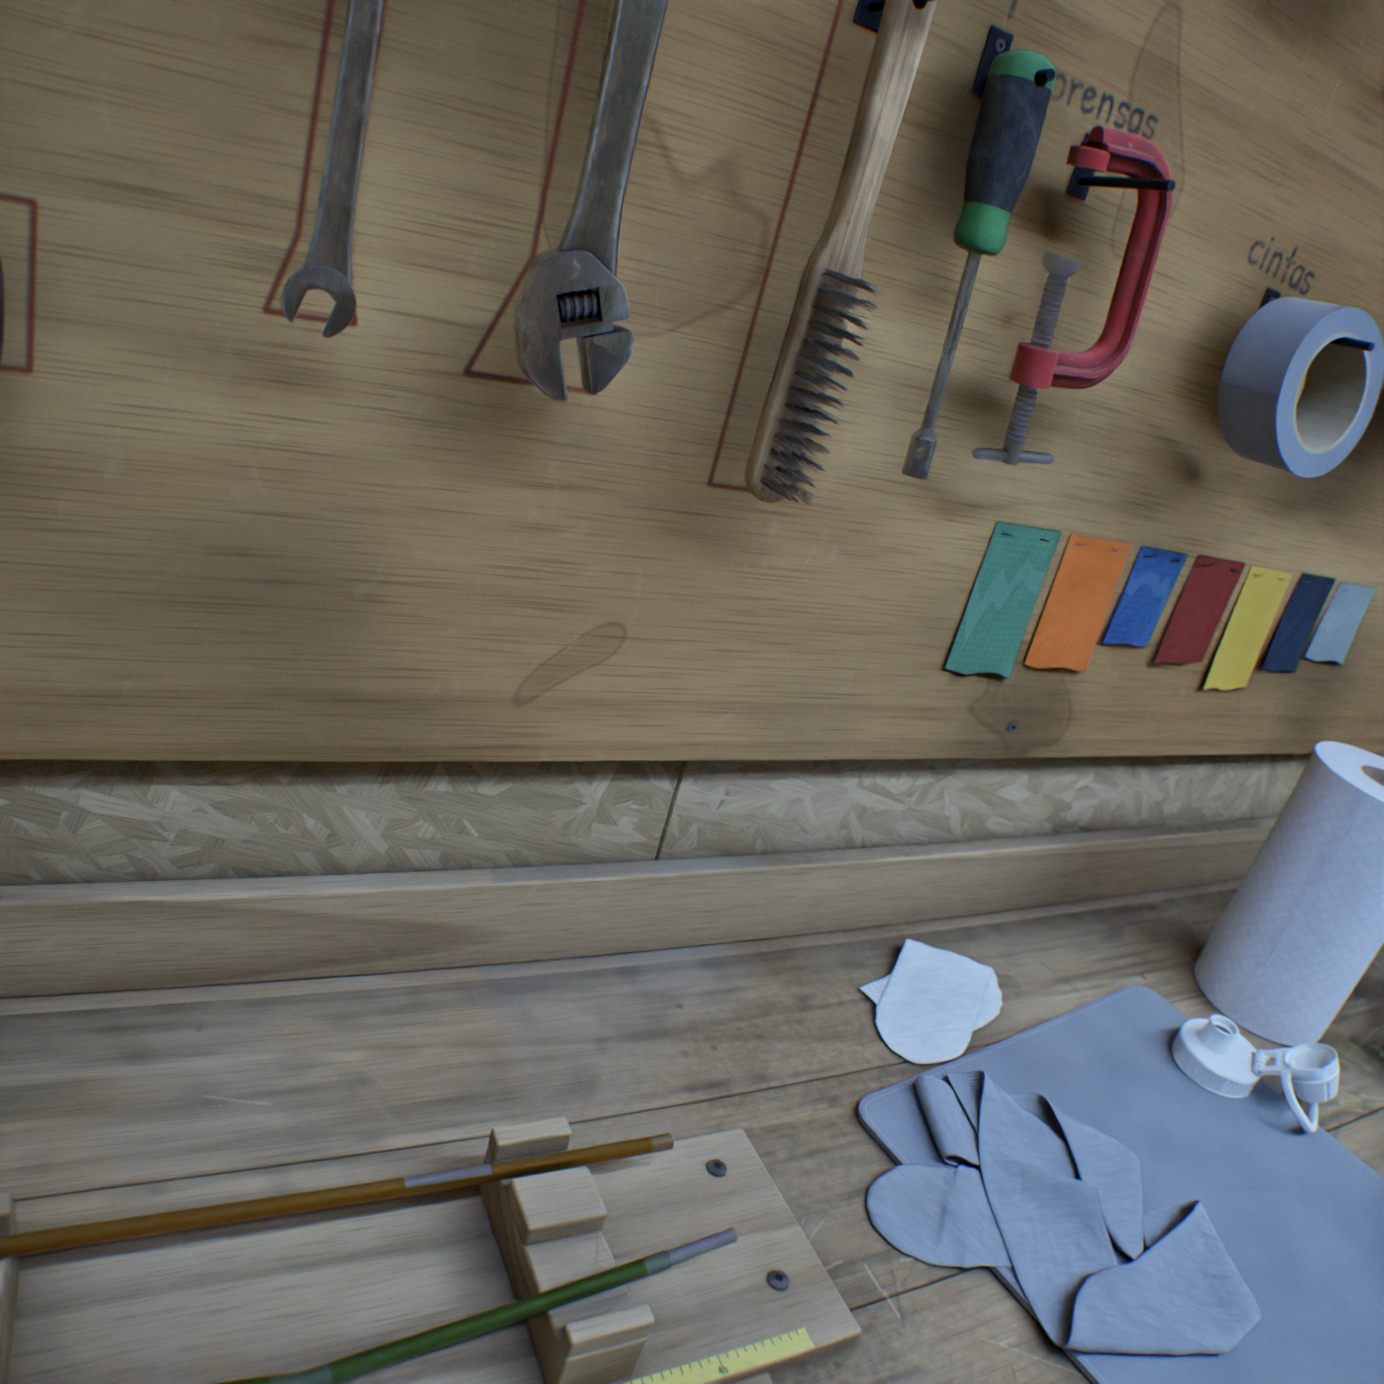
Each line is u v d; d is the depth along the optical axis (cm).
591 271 46.0
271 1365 41.8
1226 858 106.1
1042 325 58.1
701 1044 68.5
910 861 83.1
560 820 69.0
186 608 50.1
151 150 40.3
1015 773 86.6
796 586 65.2
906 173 54.6
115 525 46.8
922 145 54.2
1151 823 99.8
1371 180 69.0
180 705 52.4
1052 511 71.2
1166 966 90.9
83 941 56.3
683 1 45.8
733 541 61.7
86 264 41.3
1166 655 83.7
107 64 38.2
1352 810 77.0
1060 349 64.7
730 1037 69.8
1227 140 62.2
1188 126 60.5
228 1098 54.7
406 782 62.7
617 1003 70.0
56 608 47.4
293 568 51.5
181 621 50.3
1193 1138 70.3
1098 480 71.6
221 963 60.9
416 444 51.2
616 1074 64.2
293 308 41.7
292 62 40.8
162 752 53.1
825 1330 50.1
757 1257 53.2
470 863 67.6
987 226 53.1
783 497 57.1
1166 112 59.3
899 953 83.0
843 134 52.2
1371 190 69.4
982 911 90.9
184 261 42.8
